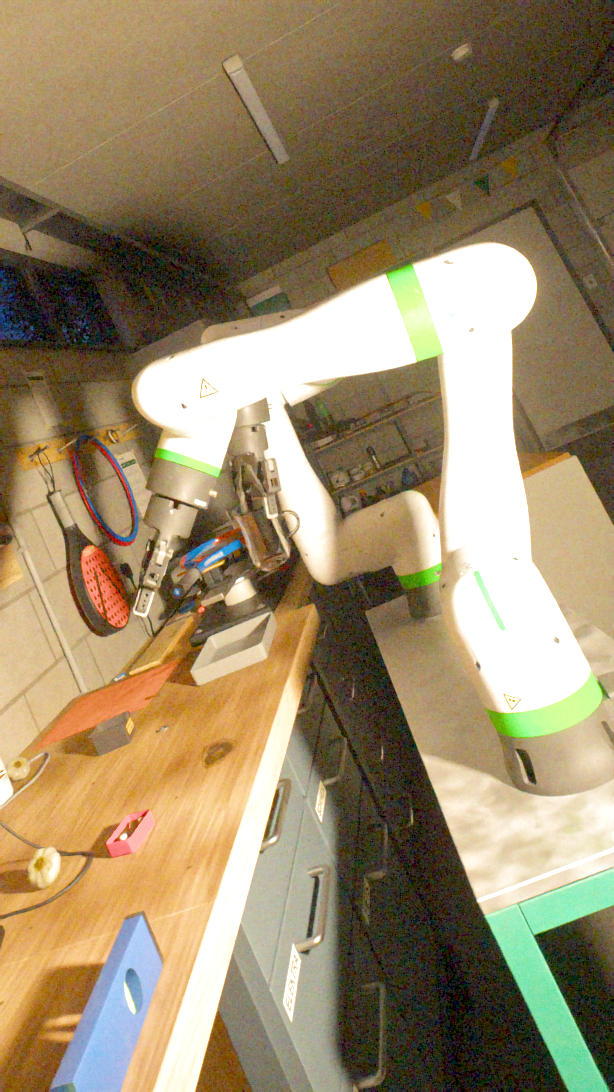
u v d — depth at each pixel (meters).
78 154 3.398
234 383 1.045
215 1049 0.978
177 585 1.979
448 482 1.151
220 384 1.048
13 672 1.902
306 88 3.833
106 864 1.055
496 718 0.957
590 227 7.121
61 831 1.235
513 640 0.922
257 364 1.037
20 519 2.261
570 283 7.231
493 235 7.420
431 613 1.688
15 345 2.758
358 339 0.988
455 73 4.635
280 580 2.447
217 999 0.765
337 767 1.649
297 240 7.256
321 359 1.013
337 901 1.305
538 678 0.915
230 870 0.908
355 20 3.349
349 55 3.680
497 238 7.410
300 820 1.324
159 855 1.011
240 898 0.899
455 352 1.137
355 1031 1.138
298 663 1.550
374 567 1.745
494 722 0.967
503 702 0.937
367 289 0.999
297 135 4.440
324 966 1.145
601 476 5.566
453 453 1.147
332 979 1.149
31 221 3.330
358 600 3.210
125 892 0.959
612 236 7.054
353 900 1.382
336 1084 1.014
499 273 0.934
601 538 2.814
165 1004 0.726
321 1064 1.003
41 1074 0.710
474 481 1.119
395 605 1.886
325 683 1.843
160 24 2.696
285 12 3.008
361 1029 1.160
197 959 0.770
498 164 7.385
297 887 1.187
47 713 1.950
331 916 1.253
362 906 1.401
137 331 4.291
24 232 3.357
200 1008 0.733
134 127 3.389
